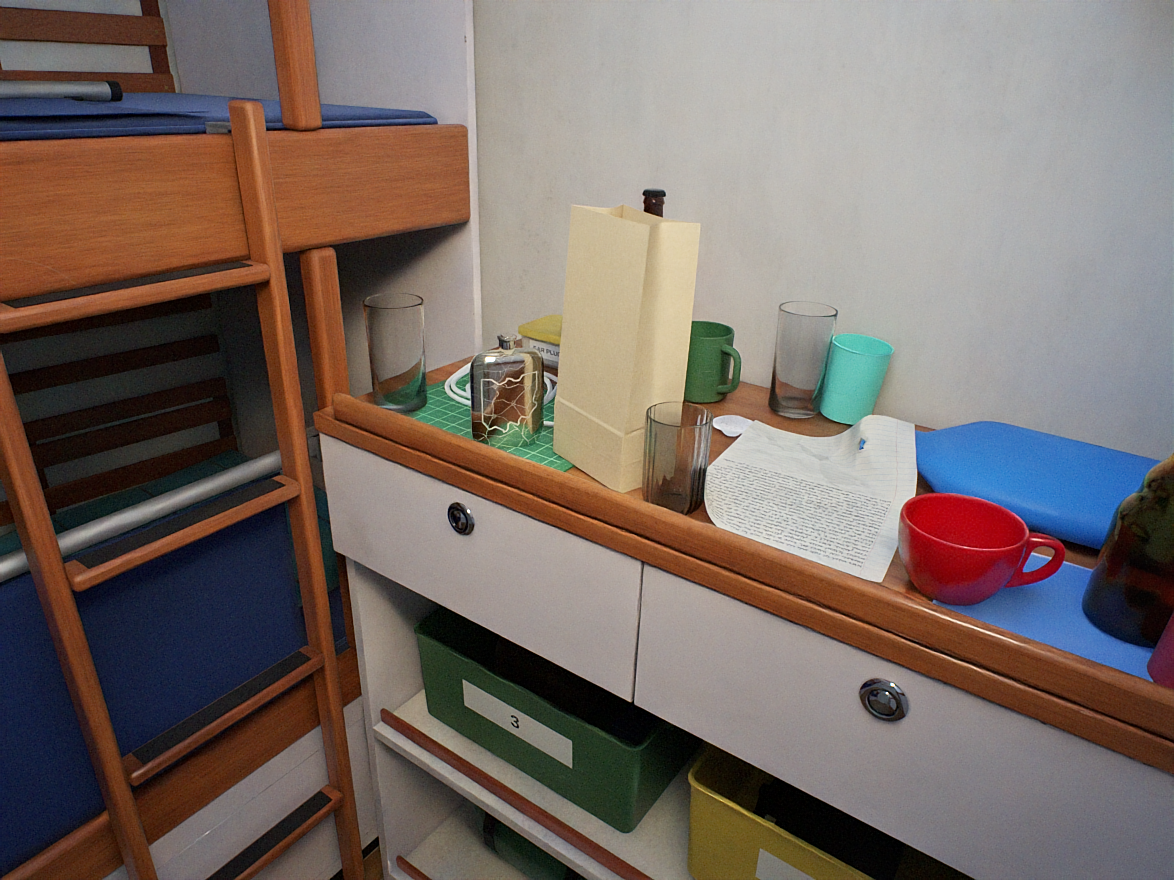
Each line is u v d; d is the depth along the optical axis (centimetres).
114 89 111.6
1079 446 84.6
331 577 138.0
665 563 74.8
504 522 86.9
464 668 115.6
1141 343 86.6
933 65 89.2
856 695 67.9
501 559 89.3
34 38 137.0
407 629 124.8
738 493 84.3
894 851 104.7
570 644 87.3
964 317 96.0
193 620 102.7
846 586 64.4
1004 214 90.0
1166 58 77.6
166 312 166.5
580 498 78.4
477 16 121.9
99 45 144.7
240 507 96.6
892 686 65.2
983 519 70.2
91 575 83.5
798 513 80.7
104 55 145.7
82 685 86.4
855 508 82.1
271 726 116.8
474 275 127.0
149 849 105.5
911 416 103.7
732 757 108.0
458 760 115.8
